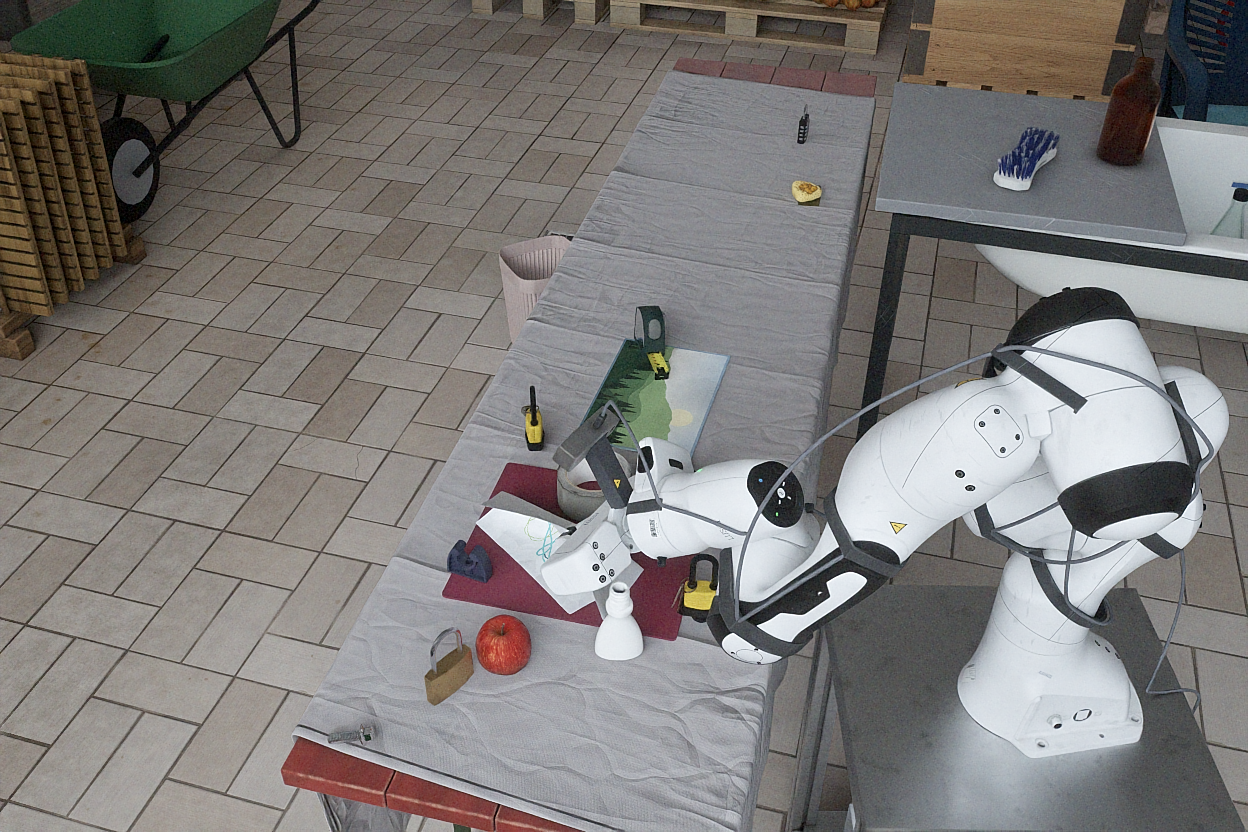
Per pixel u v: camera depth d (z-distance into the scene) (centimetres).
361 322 341.8
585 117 456.9
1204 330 340.0
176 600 254.8
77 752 223.6
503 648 137.7
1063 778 140.3
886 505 104.7
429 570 154.5
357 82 484.1
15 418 305.4
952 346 333.0
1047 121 261.8
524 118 456.2
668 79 286.1
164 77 361.4
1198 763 142.0
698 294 208.9
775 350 195.1
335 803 150.1
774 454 173.5
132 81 368.6
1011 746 143.9
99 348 330.9
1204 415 101.2
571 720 135.6
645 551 126.8
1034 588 133.7
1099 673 141.4
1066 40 429.0
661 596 150.5
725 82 285.6
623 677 140.6
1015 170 233.6
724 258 219.0
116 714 230.7
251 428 302.5
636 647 141.5
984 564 264.5
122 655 242.8
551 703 137.5
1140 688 151.1
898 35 529.5
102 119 454.5
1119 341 96.9
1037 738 143.8
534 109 462.8
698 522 120.0
